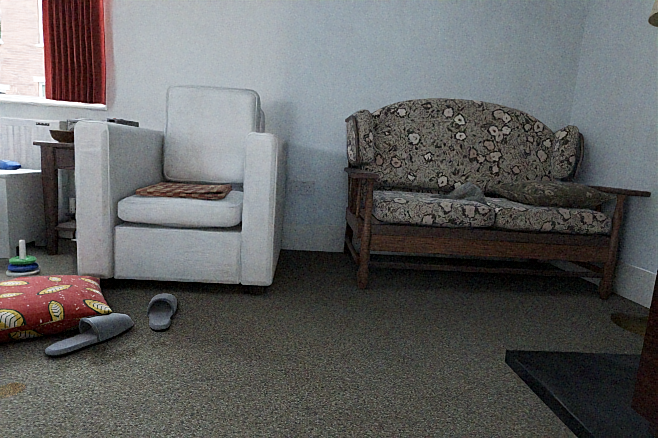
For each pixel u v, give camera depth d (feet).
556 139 7.959
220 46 7.987
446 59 8.295
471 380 3.906
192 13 7.864
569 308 6.151
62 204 7.956
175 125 7.037
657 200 6.417
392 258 8.497
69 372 3.580
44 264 6.527
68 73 7.639
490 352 4.520
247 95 7.140
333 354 4.230
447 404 3.491
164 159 7.104
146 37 7.879
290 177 8.463
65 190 8.029
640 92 6.865
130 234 5.484
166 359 3.906
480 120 7.991
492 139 7.943
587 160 8.055
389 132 7.803
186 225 5.547
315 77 8.189
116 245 5.496
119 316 4.365
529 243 6.466
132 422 2.998
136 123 6.331
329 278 6.823
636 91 6.950
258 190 5.436
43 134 7.741
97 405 3.163
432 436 3.071
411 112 7.857
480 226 6.367
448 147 7.874
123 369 3.685
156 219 5.429
